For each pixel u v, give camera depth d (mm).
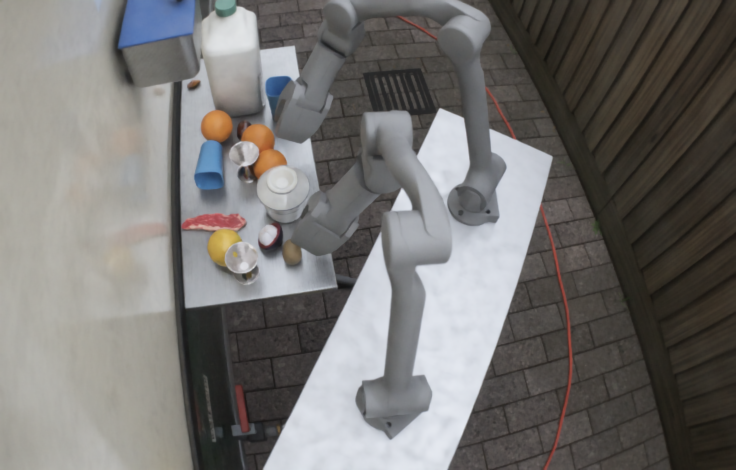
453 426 887
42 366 375
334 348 947
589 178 1878
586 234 1831
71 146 522
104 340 546
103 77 654
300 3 2334
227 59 1024
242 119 1201
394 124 717
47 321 405
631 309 1682
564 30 1835
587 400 1530
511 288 1026
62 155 493
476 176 977
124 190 724
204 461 900
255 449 1408
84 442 419
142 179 838
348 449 858
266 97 1237
